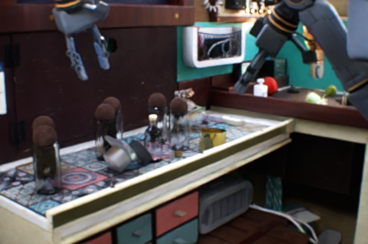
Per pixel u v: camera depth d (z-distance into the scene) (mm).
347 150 1398
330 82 1767
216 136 1122
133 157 924
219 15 1524
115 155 912
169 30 1338
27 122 1005
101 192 790
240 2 1566
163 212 1109
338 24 814
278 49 879
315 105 1317
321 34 827
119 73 1207
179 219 1166
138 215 1042
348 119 1260
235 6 1545
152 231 1090
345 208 2023
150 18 1258
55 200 790
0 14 904
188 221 1211
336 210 2040
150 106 1144
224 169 1104
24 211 755
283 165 1421
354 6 464
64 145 1102
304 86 1841
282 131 1302
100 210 786
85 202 756
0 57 929
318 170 1473
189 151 1088
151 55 1294
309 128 1367
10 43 942
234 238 1279
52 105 1053
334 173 1439
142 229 1056
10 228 806
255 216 1423
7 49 935
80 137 1138
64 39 1051
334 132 1318
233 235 1297
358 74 811
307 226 1593
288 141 1366
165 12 1302
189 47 1389
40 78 1016
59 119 1075
